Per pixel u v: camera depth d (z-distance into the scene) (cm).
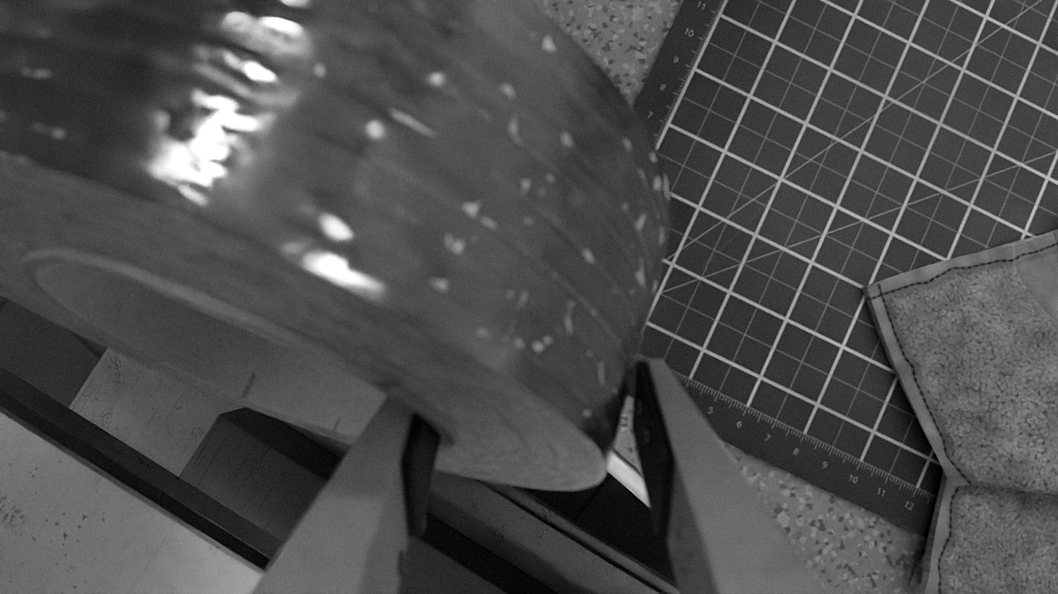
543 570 78.9
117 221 7.9
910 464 28.4
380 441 11.3
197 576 28.6
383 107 8.2
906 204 29.0
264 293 8.7
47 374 98.8
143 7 8.0
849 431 28.4
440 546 69.9
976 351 27.6
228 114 7.6
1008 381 27.0
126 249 8.9
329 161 7.8
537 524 79.2
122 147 7.3
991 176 29.2
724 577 8.6
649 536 101.5
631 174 10.9
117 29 7.8
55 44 7.8
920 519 28.3
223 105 7.6
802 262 28.7
